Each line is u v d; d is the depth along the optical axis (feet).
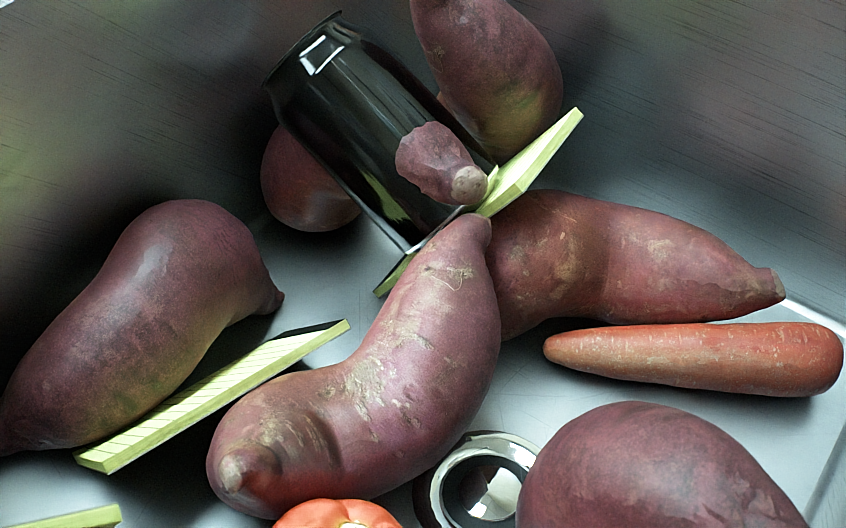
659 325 1.598
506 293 1.539
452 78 1.553
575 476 1.045
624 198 1.909
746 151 1.674
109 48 1.363
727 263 1.562
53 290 1.482
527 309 1.558
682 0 1.587
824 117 1.540
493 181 1.551
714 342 1.549
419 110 1.500
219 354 1.635
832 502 1.226
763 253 1.770
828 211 1.632
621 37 1.705
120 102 1.432
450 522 1.416
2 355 1.442
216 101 1.622
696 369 1.550
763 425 1.570
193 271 1.440
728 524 0.912
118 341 1.354
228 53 1.592
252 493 1.199
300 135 1.526
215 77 1.592
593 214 1.599
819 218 1.652
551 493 1.084
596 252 1.575
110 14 1.334
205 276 1.457
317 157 1.541
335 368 1.361
